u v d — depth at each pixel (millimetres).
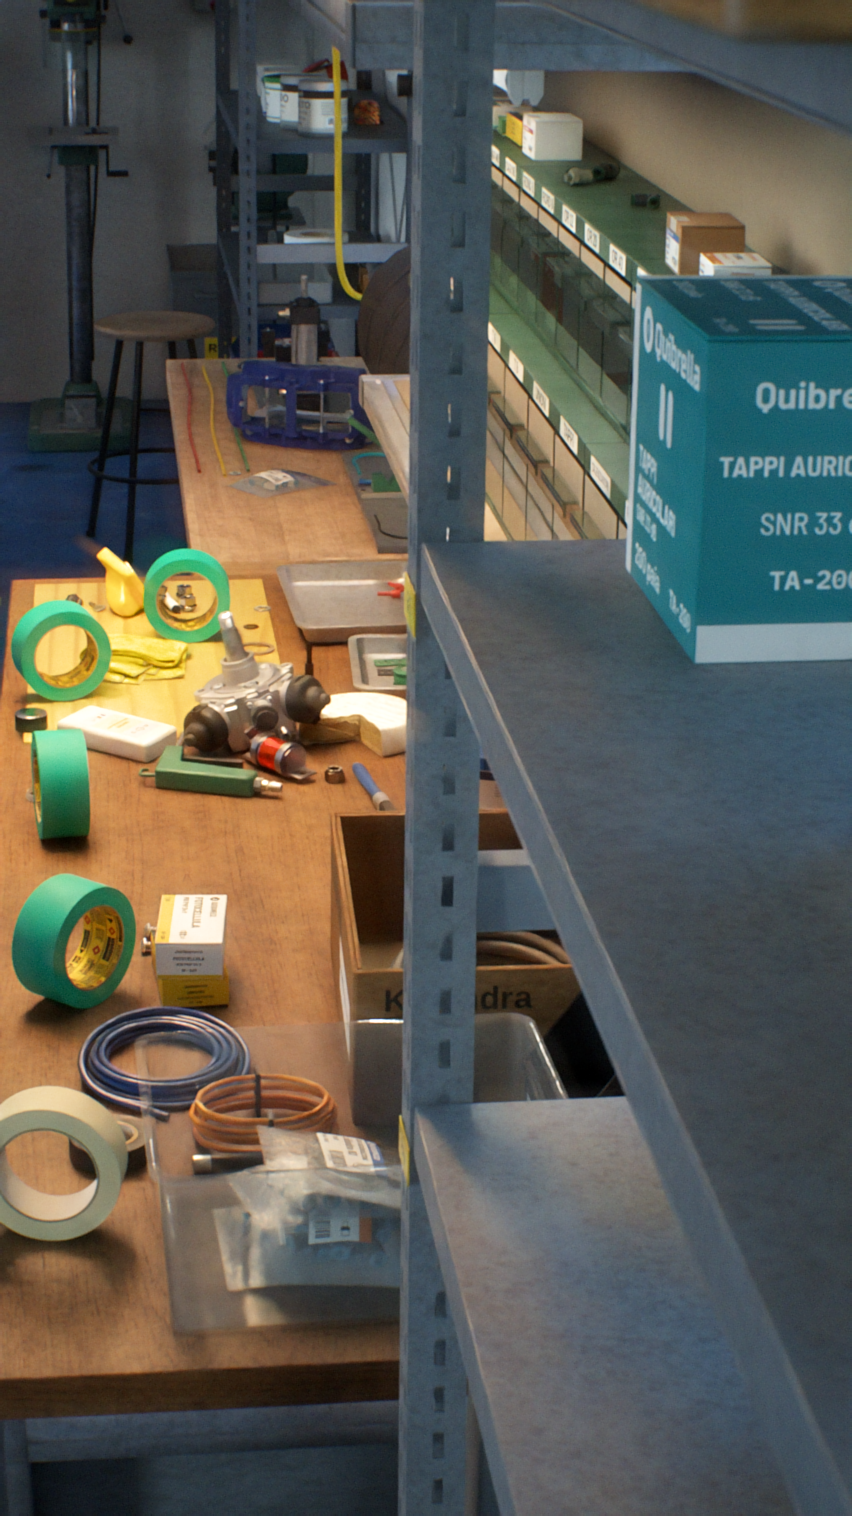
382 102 6368
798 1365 650
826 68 582
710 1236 736
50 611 3136
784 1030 832
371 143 5633
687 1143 763
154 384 9006
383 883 2472
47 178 8727
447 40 1296
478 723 1180
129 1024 2296
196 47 8642
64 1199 2002
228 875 2667
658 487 1251
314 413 4502
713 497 1162
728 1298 715
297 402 4635
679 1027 833
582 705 1132
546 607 1270
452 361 1390
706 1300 1297
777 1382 662
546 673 1173
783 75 619
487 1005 2135
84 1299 1902
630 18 796
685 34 722
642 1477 1155
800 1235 711
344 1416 1851
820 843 983
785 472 1163
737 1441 1182
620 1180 1411
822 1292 683
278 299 5745
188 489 4172
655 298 1244
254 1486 1910
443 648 1298
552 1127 1468
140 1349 1841
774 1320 670
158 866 2687
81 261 8512
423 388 1354
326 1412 1848
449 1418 1567
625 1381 1228
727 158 2441
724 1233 719
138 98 8675
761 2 407
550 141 2934
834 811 1015
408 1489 1581
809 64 596
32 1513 1875
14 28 8548
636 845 979
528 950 2393
